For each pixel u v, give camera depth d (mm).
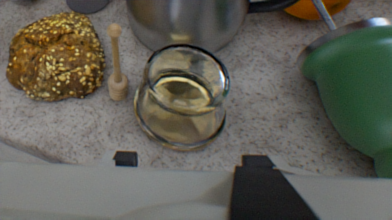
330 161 281
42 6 452
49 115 352
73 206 89
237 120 315
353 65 260
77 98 358
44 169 117
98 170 113
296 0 326
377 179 93
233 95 331
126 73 367
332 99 269
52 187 102
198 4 301
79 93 349
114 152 160
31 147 339
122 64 374
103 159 151
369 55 257
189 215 54
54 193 98
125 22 410
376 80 244
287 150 292
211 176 101
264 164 132
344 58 269
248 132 307
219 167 293
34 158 481
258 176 87
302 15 346
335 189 88
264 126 308
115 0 435
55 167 118
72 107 353
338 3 328
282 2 335
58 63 351
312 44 288
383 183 89
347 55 268
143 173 107
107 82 364
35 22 395
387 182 89
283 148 294
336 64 272
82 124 339
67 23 375
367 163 276
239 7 315
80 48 357
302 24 366
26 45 365
